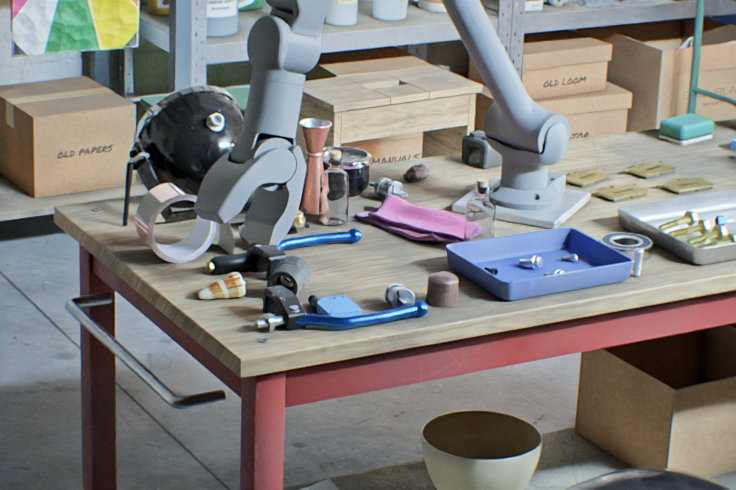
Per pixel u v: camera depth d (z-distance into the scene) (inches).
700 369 135.83
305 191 110.44
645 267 104.50
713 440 125.26
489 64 107.25
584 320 101.44
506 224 110.17
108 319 111.69
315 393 94.91
